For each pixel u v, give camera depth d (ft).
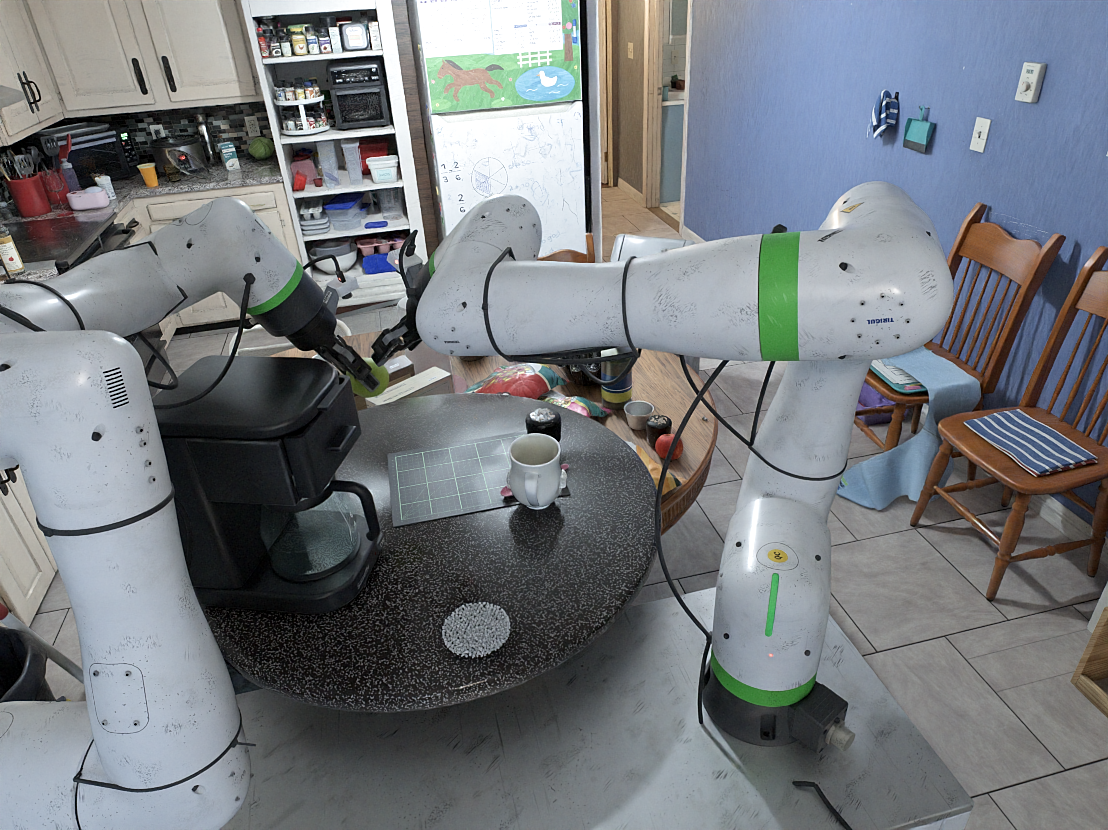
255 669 3.210
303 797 3.022
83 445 1.894
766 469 3.233
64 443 1.876
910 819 2.819
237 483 3.063
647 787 2.982
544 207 14.296
